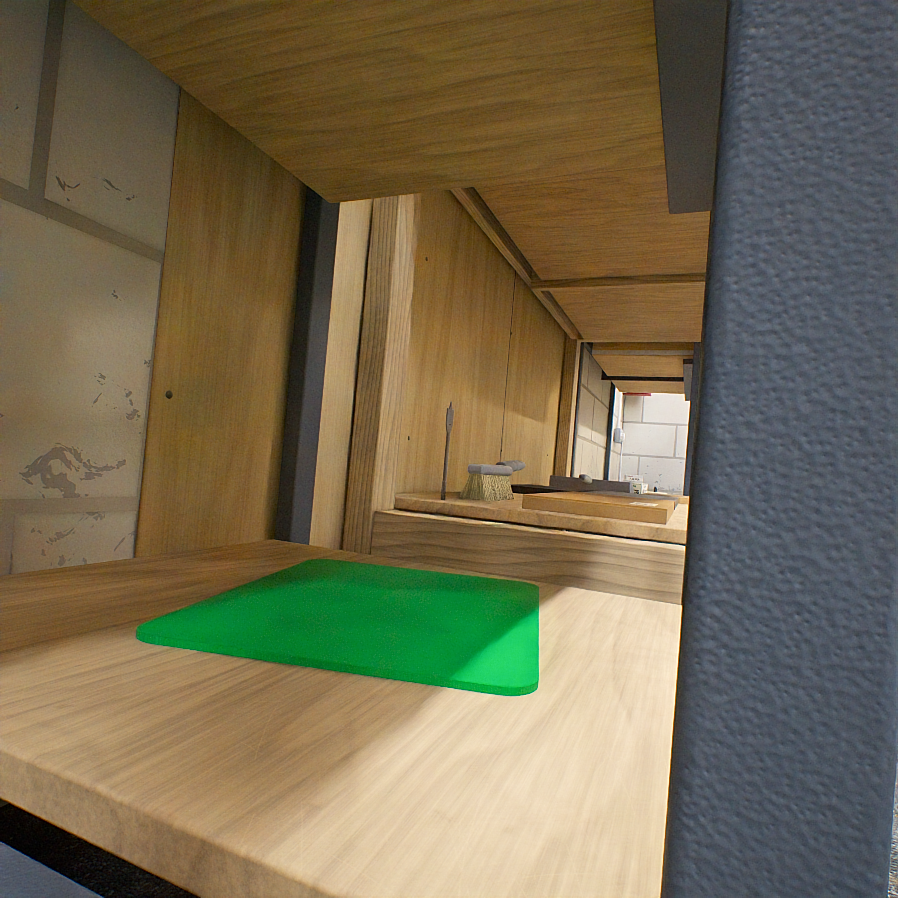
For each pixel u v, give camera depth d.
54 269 0.438
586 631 0.393
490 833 0.168
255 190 0.623
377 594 0.430
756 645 0.073
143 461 0.521
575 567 0.698
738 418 0.075
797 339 0.073
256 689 0.253
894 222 0.070
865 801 0.068
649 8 0.343
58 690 0.236
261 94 0.459
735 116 0.078
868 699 0.068
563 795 0.191
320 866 0.148
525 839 0.166
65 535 0.458
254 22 0.382
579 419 2.474
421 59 0.403
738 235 0.076
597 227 1.104
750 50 0.077
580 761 0.214
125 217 0.487
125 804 0.169
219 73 0.437
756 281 0.075
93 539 0.480
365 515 0.808
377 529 0.806
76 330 0.456
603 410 3.102
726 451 0.075
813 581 0.071
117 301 0.487
